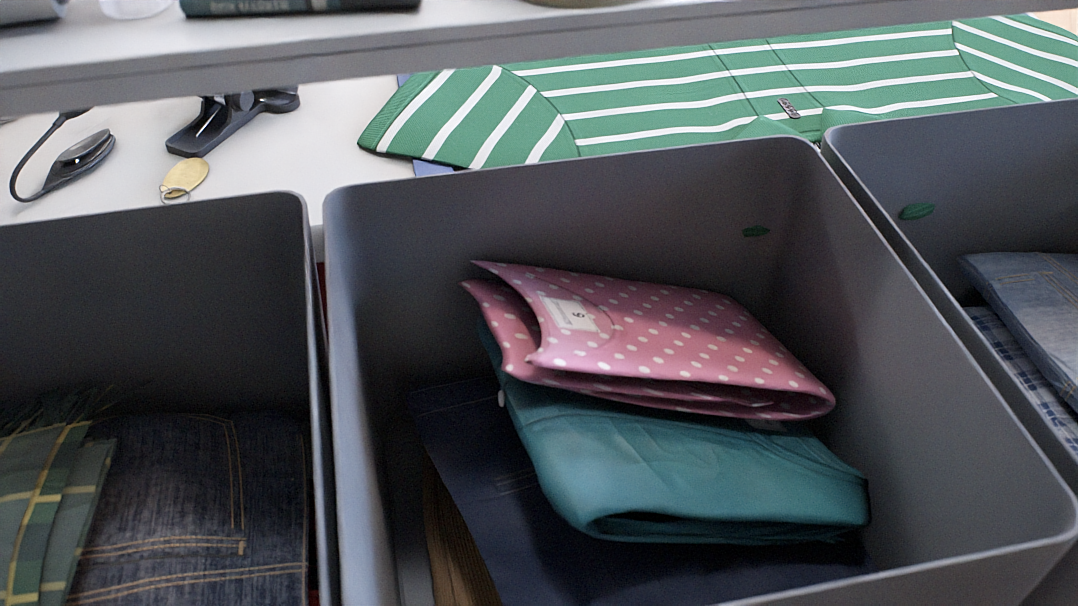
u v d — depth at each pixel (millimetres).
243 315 746
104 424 704
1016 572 480
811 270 746
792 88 905
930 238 848
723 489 610
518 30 483
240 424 748
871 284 658
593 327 680
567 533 636
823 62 944
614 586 602
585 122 860
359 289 741
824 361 739
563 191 727
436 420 716
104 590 591
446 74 922
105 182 810
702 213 769
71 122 882
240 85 472
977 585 481
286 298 744
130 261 692
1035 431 531
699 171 741
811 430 774
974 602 498
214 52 457
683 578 607
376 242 722
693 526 596
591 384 631
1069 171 831
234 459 712
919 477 622
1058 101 777
